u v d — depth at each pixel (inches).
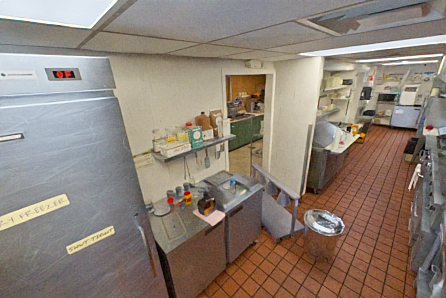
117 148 31.08
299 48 62.67
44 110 23.86
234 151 220.30
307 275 80.03
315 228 79.61
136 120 62.15
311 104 101.56
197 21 29.26
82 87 25.96
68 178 27.37
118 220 34.20
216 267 71.46
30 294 27.57
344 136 129.09
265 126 125.02
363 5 28.02
